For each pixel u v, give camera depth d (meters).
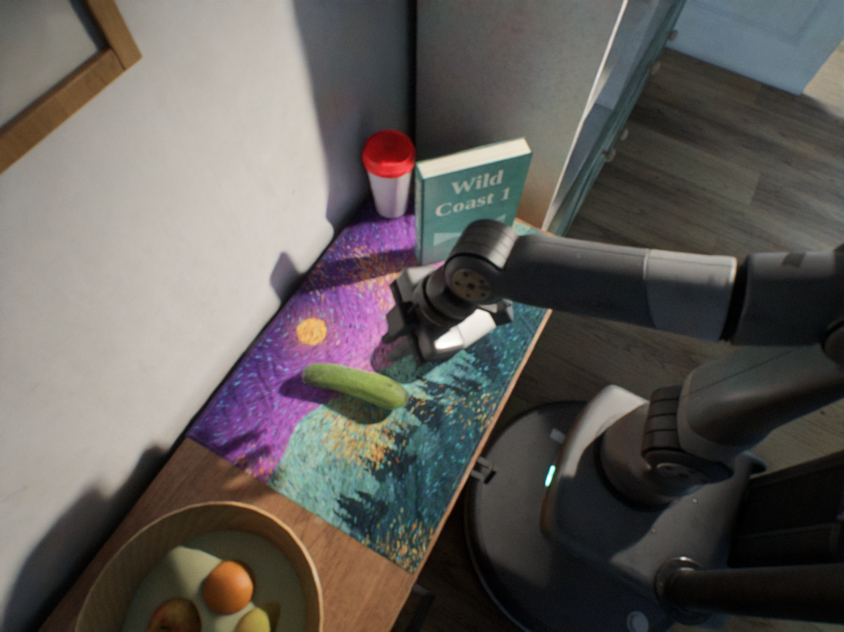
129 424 0.708
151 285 0.625
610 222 2.023
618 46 1.104
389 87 0.939
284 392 0.850
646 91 2.350
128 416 0.698
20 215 0.445
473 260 0.512
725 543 0.831
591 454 0.884
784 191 2.127
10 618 0.670
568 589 1.234
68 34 0.406
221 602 0.661
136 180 0.536
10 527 0.598
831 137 2.271
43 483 0.613
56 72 0.411
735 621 1.445
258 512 0.675
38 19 0.383
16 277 0.467
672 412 0.702
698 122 2.278
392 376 0.870
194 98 0.555
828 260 0.410
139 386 0.690
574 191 1.319
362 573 0.741
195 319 0.734
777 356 0.516
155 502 0.771
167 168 0.566
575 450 0.885
